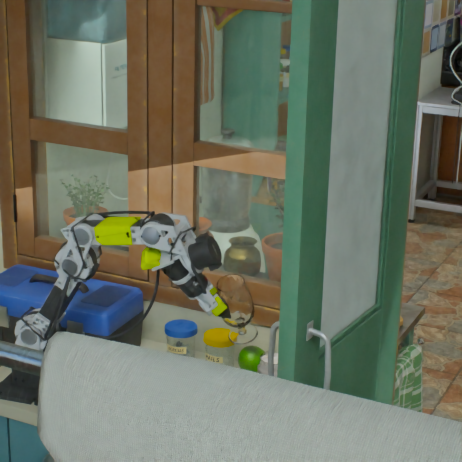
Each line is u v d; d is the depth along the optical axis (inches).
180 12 89.40
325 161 70.21
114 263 100.14
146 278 98.96
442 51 245.19
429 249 221.57
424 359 172.60
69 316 93.86
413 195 235.19
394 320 87.40
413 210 236.21
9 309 96.48
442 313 190.32
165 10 89.98
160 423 24.26
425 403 158.57
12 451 90.30
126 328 95.90
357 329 80.82
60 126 98.37
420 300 195.74
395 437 22.43
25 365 26.84
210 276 95.73
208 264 83.17
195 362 24.81
